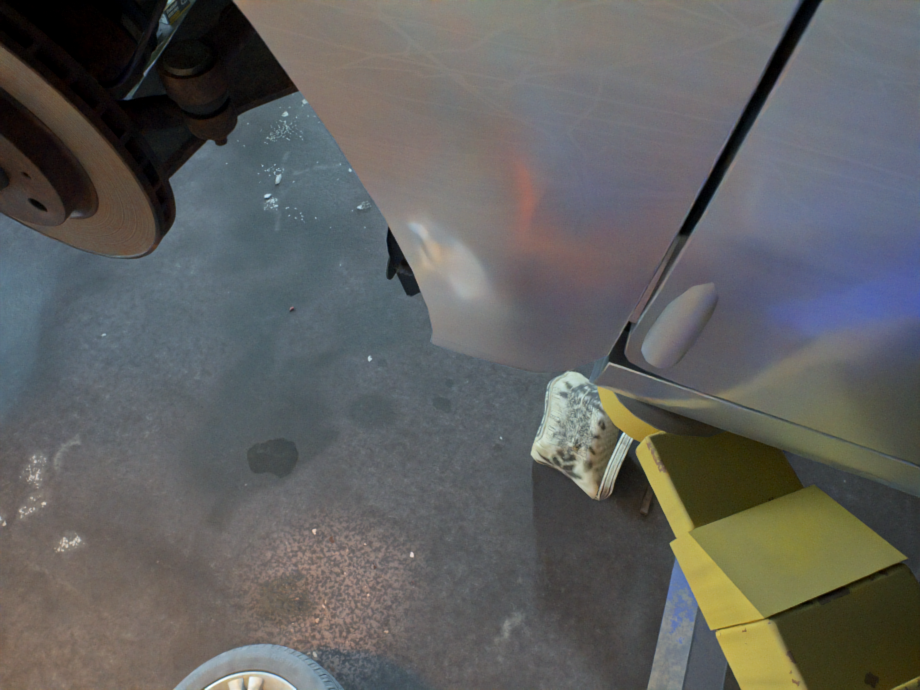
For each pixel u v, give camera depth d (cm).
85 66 43.0
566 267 21.5
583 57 13.9
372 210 280.0
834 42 11.9
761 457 45.0
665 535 217.8
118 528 215.0
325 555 212.5
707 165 15.7
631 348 27.3
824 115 13.3
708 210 16.8
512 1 13.0
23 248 267.1
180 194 282.1
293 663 175.4
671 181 16.5
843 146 13.7
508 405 238.8
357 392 239.9
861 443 27.9
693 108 14.2
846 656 34.9
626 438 212.9
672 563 213.5
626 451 210.7
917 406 22.5
